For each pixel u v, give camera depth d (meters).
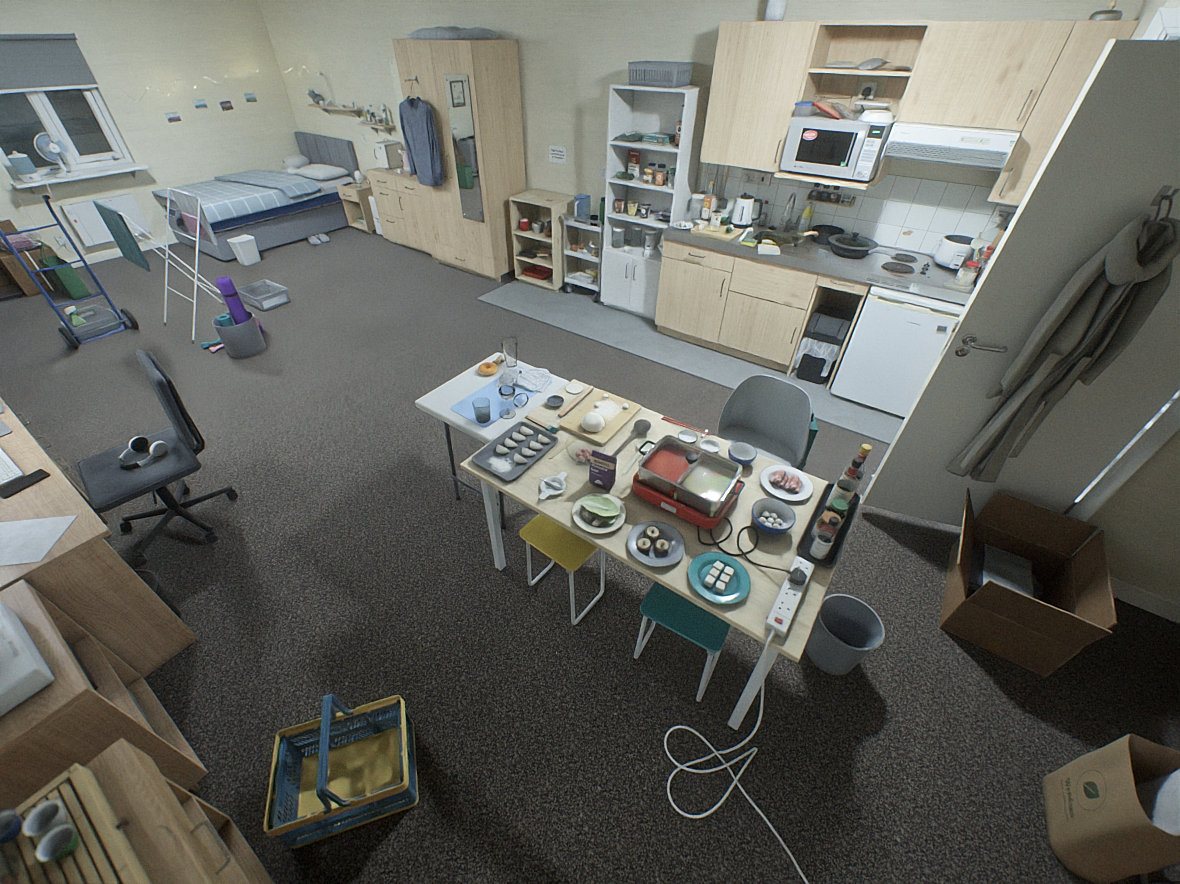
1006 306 1.974
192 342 4.311
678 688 2.081
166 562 2.562
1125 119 1.564
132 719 1.498
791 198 3.583
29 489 1.939
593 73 4.162
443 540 2.676
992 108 2.644
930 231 3.375
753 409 2.609
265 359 4.120
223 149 6.364
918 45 2.945
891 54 3.033
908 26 2.929
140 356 2.378
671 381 3.881
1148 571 2.289
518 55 4.471
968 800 1.782
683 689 2.078
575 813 1.750
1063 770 1.740
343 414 3.541
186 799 1.506
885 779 1.831
